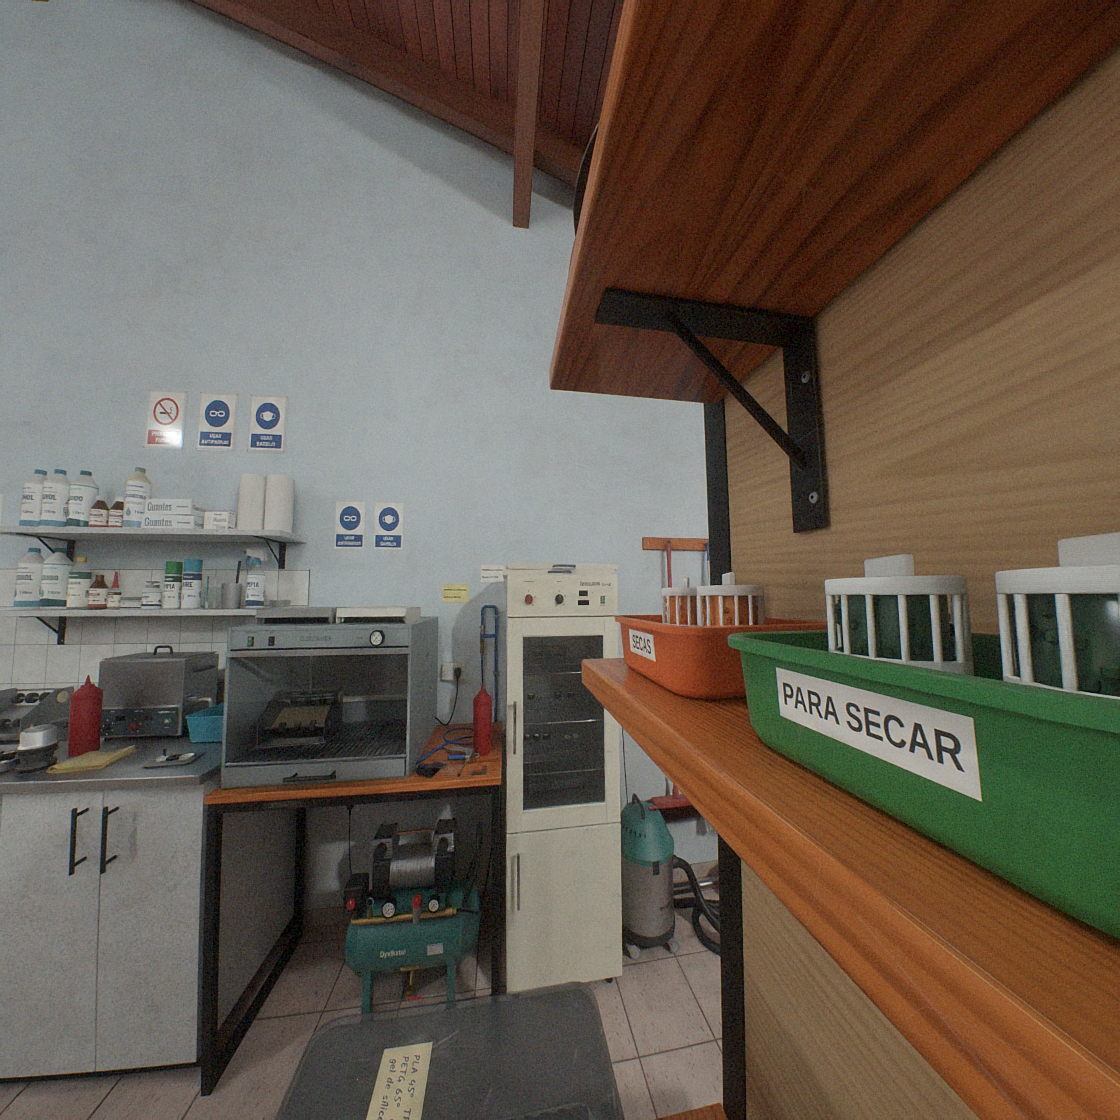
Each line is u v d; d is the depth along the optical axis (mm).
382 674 1597
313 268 1833
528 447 1944
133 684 1336
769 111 157
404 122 1966
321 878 1644
